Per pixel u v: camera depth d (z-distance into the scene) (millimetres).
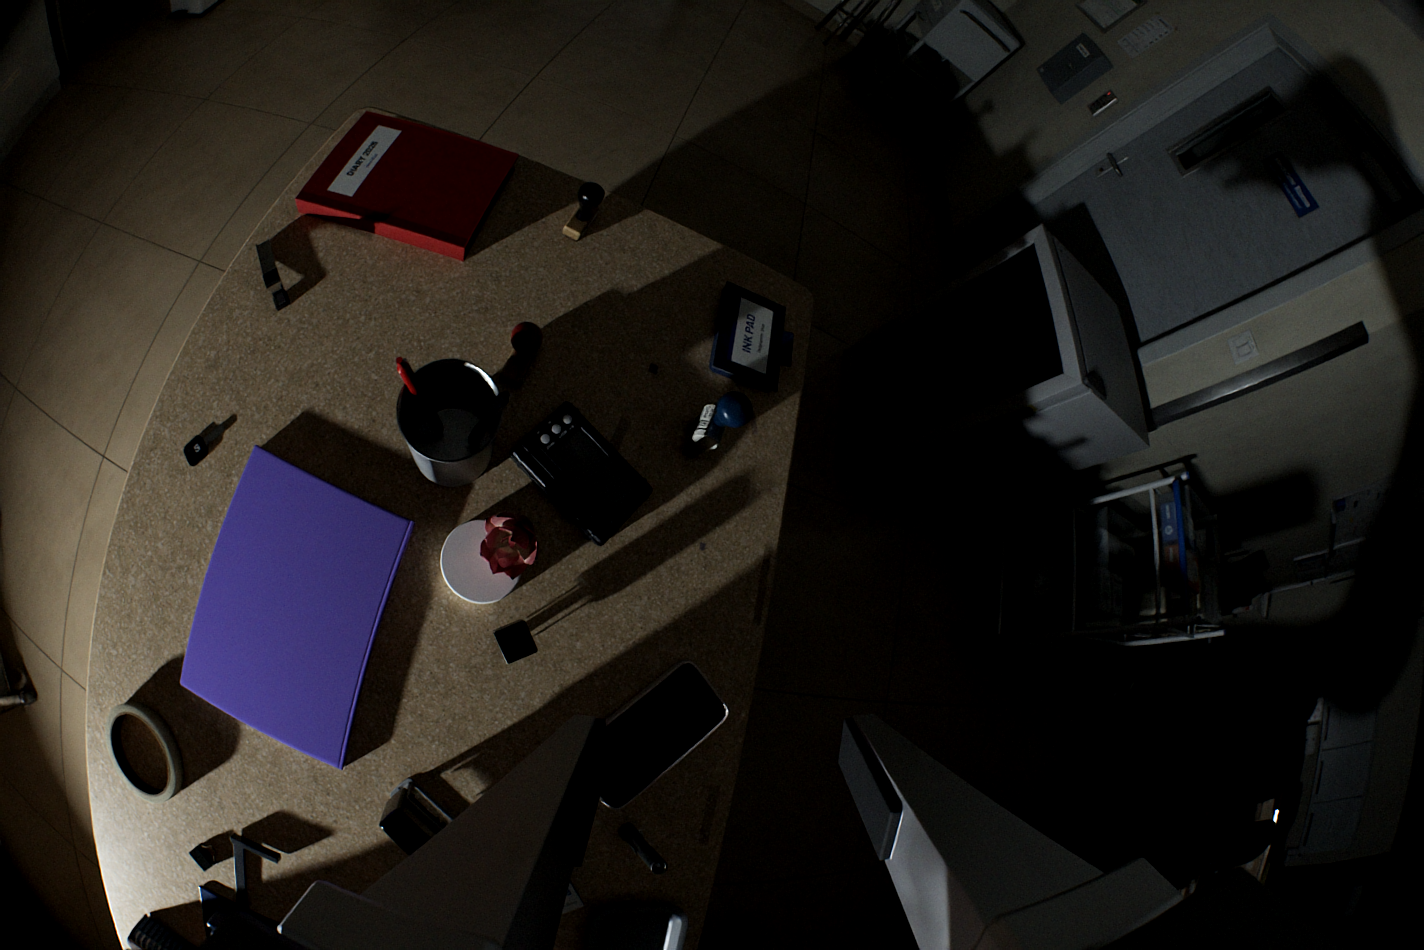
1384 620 1315
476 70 1426
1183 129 1193
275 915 197
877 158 2391
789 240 1849
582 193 484
